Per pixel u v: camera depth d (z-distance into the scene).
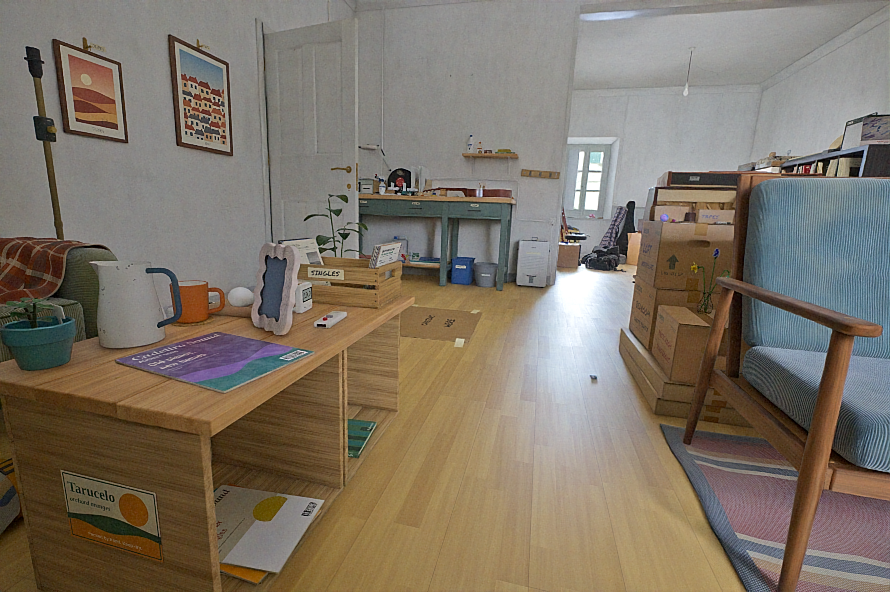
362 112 4.679
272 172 3.326
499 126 4.344
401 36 4.419
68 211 1.957
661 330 1.724
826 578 0.858
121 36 2.126
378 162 4.742
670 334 1.584
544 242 4.185
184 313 0.970
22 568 0.815
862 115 4.445
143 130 2.284
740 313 1.200
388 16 4.413
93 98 2.002
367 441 1.285
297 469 1.087
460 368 1.963
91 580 0.723
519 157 4.353
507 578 0.835
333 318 1.036
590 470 1.205
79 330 1.265
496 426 1.435
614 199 7.473
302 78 3.069
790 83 5.859
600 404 1.638
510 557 0.887
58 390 0.621
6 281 1.283
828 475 0.762
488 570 0.852
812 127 5.279
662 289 1.888
